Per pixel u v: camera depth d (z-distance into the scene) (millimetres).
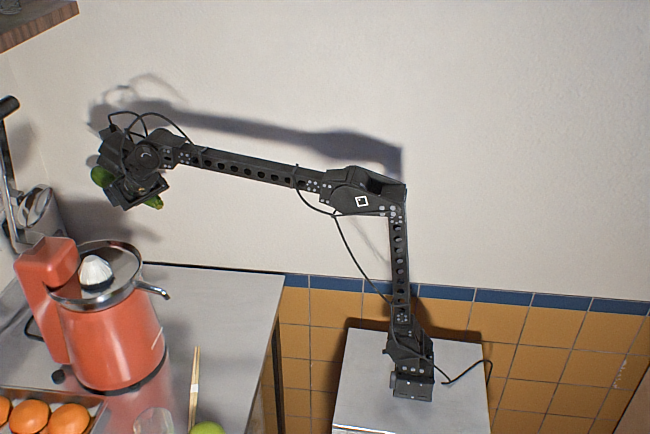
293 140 1226
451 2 1020
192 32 1110
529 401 1644
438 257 1371
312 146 1230
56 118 1265
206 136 1246
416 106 1146
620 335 1448
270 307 1323
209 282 1398
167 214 1392
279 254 1426
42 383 1130
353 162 1241
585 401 1614
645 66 1046
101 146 1043
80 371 1088
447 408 1212
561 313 1427
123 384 1105
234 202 1345
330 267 1431
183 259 1475
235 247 1429
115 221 1425
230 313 1305
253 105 1188
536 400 1637
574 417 1662
